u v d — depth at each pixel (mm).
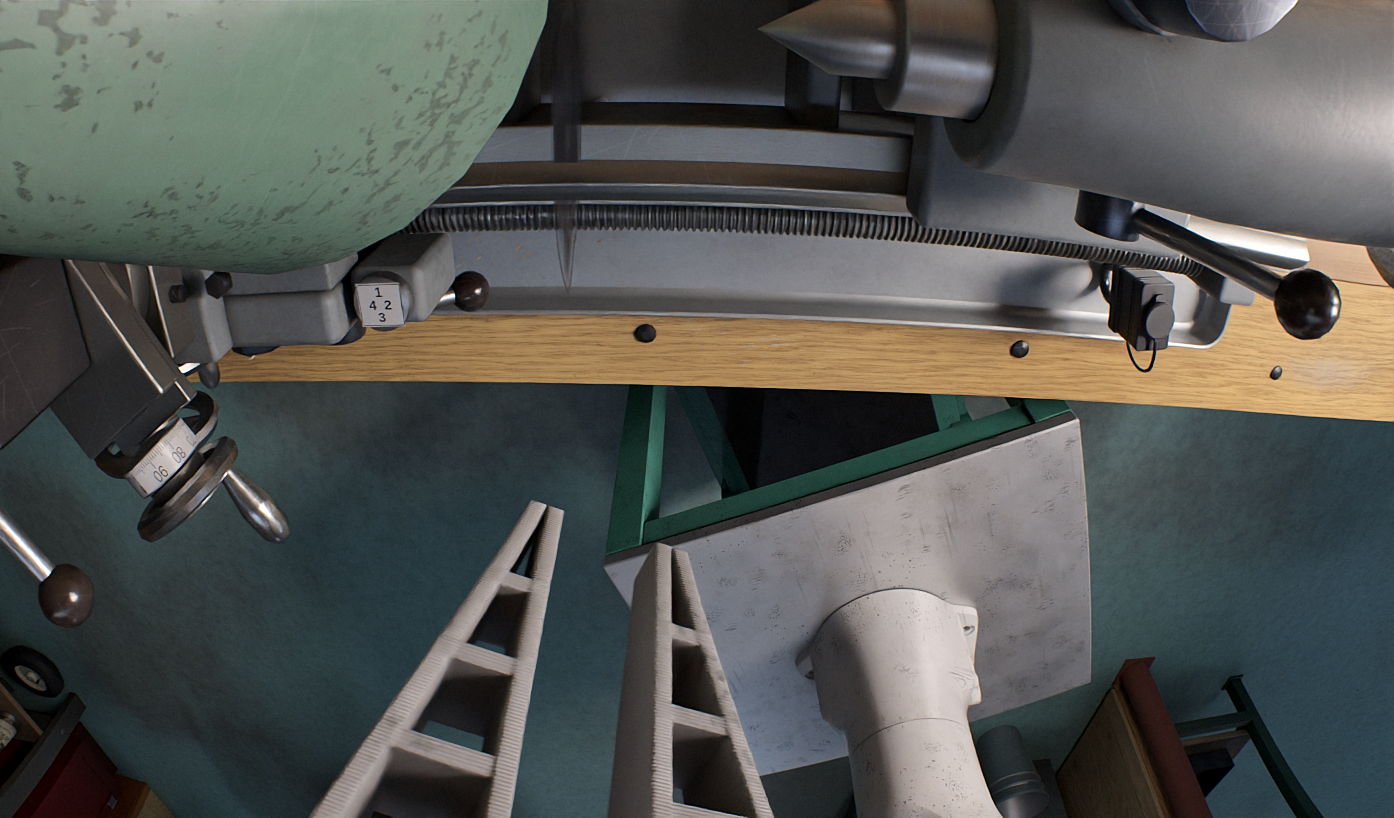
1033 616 727
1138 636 1838
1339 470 1515
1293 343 490
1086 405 1444
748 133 269
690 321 507
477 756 57
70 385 218
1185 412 1442
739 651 756
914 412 1097
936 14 128
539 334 515
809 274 483
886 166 273
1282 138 119
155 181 83
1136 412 1448
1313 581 1740
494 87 133
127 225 88
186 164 85
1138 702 1806
